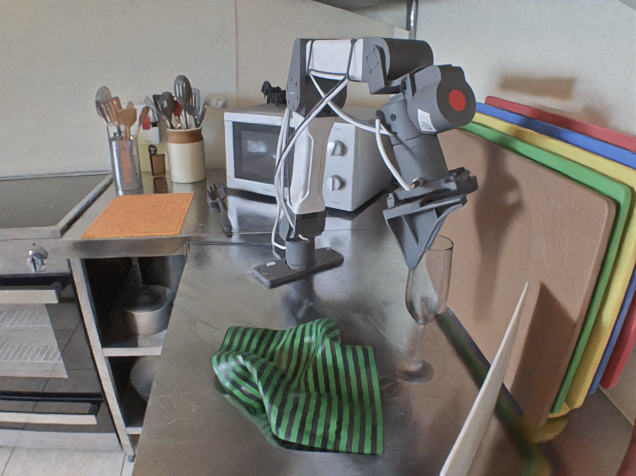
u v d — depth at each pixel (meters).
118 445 1.428
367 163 1.274
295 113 0.778
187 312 0.793
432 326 0.770
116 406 1.349
